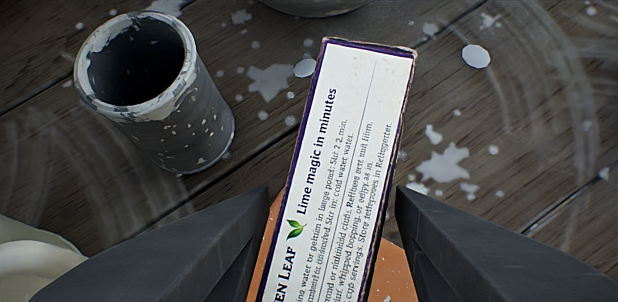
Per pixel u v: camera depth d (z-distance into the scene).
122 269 0.084
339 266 0.124
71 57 0.346
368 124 0.128
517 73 0.304
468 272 0.088
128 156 0.310
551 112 0.292
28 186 0.310
